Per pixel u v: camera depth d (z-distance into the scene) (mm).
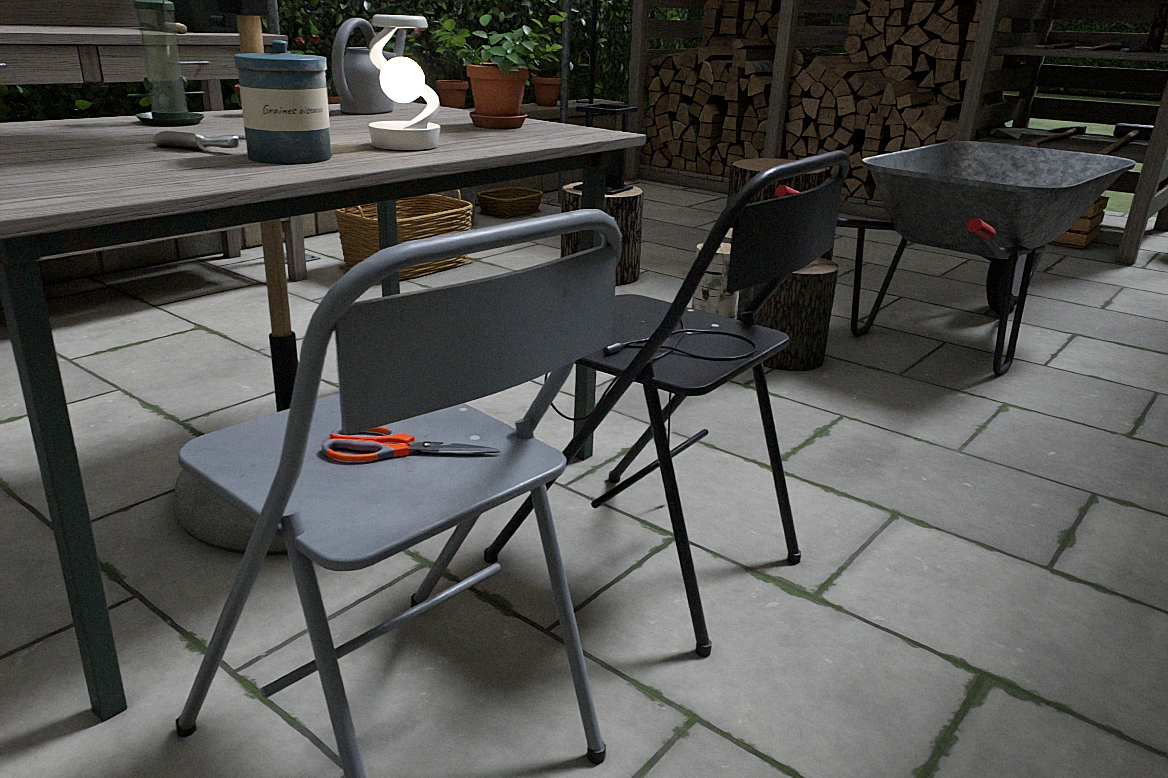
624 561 1725
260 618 1532
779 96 4801
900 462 2153
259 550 961
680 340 1554
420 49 4843
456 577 1658
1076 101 4792
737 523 1869
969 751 1314
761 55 5073
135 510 1836
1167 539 1877
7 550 1694
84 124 1696
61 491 1167
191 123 1743
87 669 1284
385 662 1441
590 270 973
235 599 1033
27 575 1625
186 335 2775
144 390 2384
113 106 3712
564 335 965
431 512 1002
